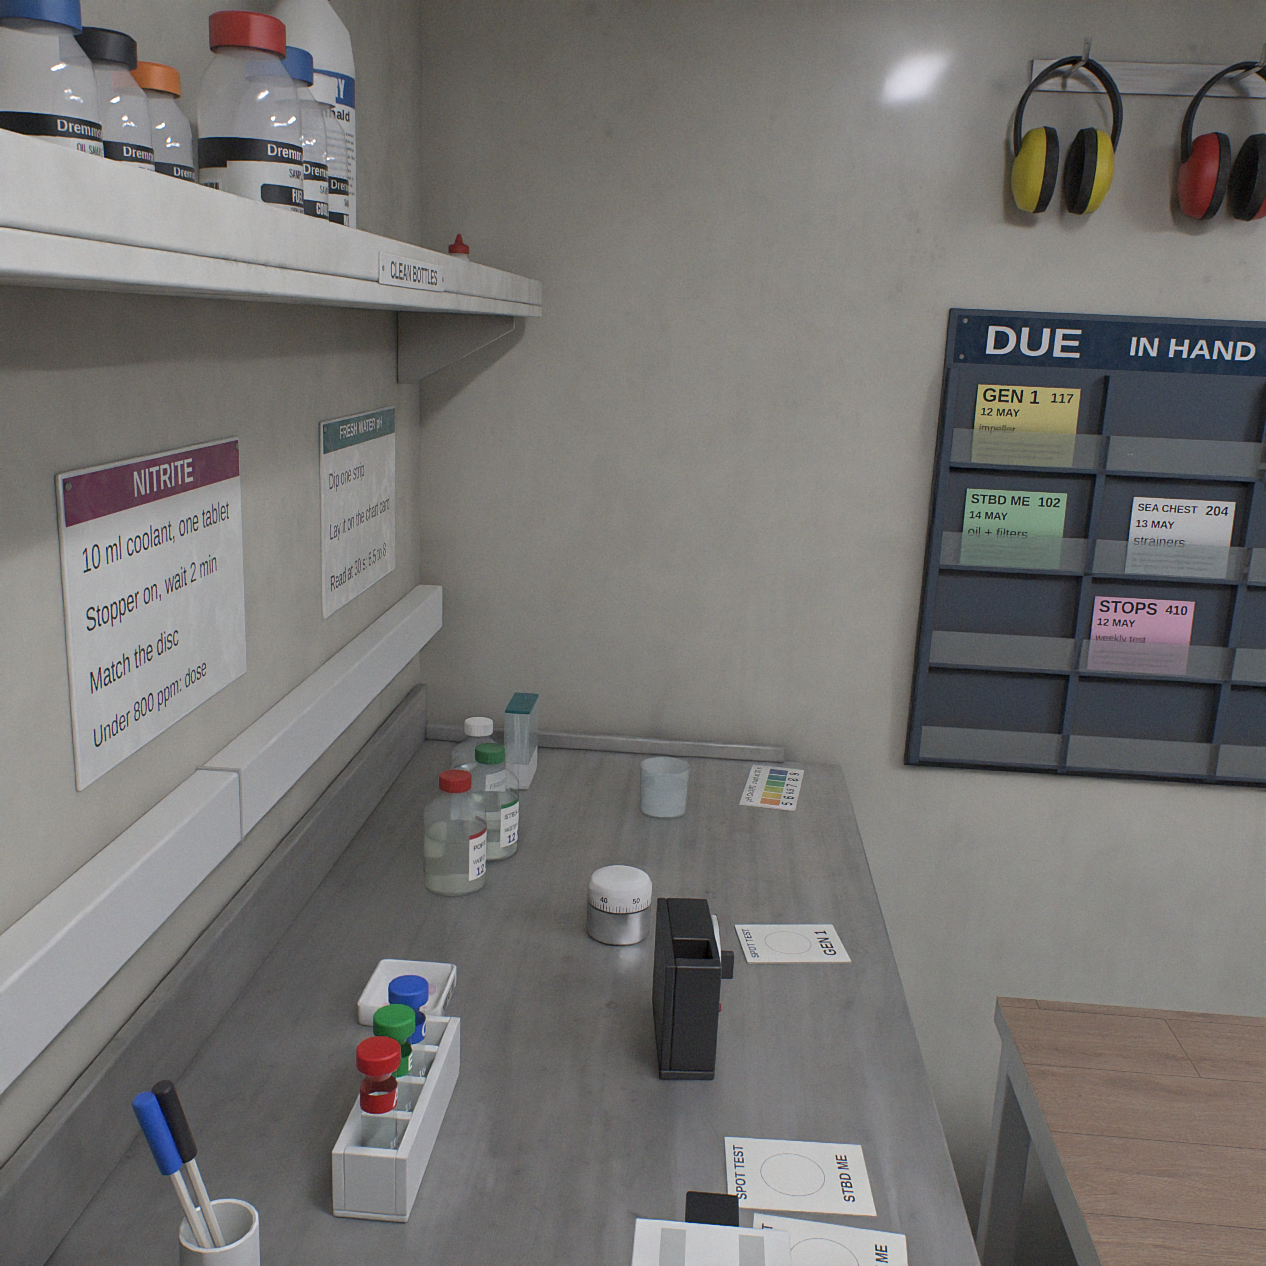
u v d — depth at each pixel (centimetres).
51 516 74.9
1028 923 178.1
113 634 83.0
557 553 170.2
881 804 175.4
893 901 178.8
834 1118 94.1
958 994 181.5
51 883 77.4
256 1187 83.9
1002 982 180.6
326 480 127.0
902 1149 90.8
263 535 110.9
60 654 76.9
